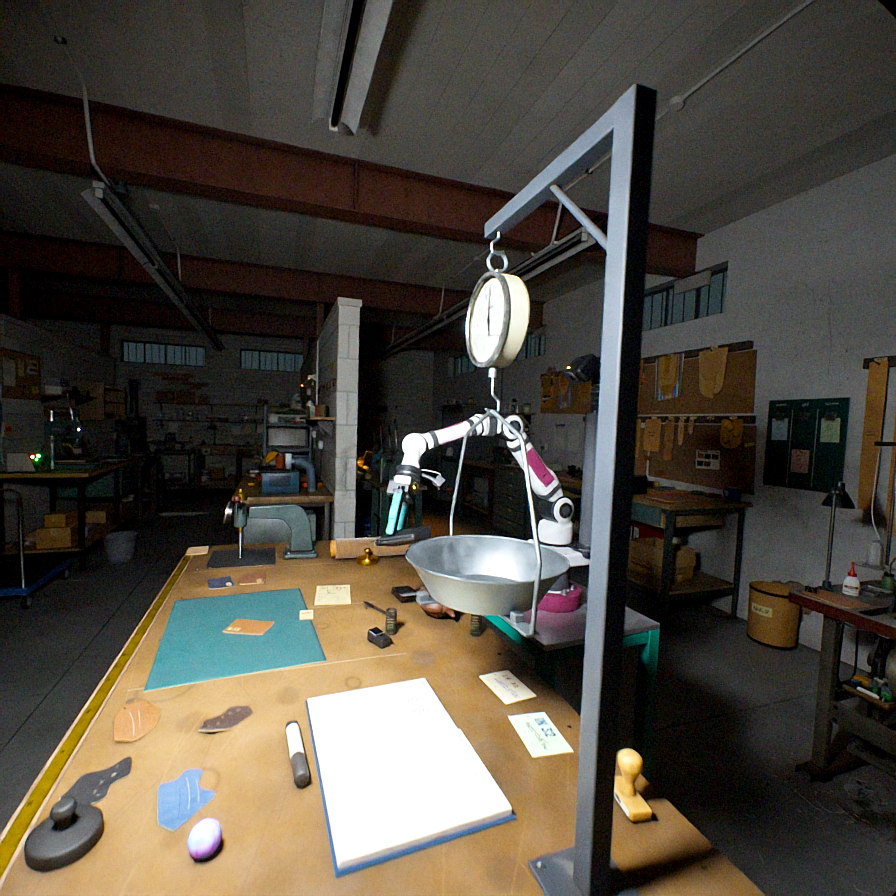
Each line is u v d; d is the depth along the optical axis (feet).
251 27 6.185
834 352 9.384
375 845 1.775
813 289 9.759
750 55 6.404
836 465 9.294
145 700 2.701
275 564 5.314
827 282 9.517
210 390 28.386
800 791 5.806
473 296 2.529
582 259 11.508
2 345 12.702
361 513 16.003
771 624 9.627
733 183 9.682
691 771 6.077
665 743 6.599
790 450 10.113
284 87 7.281
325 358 12.537
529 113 7.707
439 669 3.152
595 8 5.758
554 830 1.920
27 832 1.828
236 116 8.007
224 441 28.855
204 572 4.955
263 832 1.867
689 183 9.734
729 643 9.802
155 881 1.658
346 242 13.539
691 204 10.620
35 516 14.544
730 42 6.199
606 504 1.535
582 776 1.639
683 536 12.780
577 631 3.916
